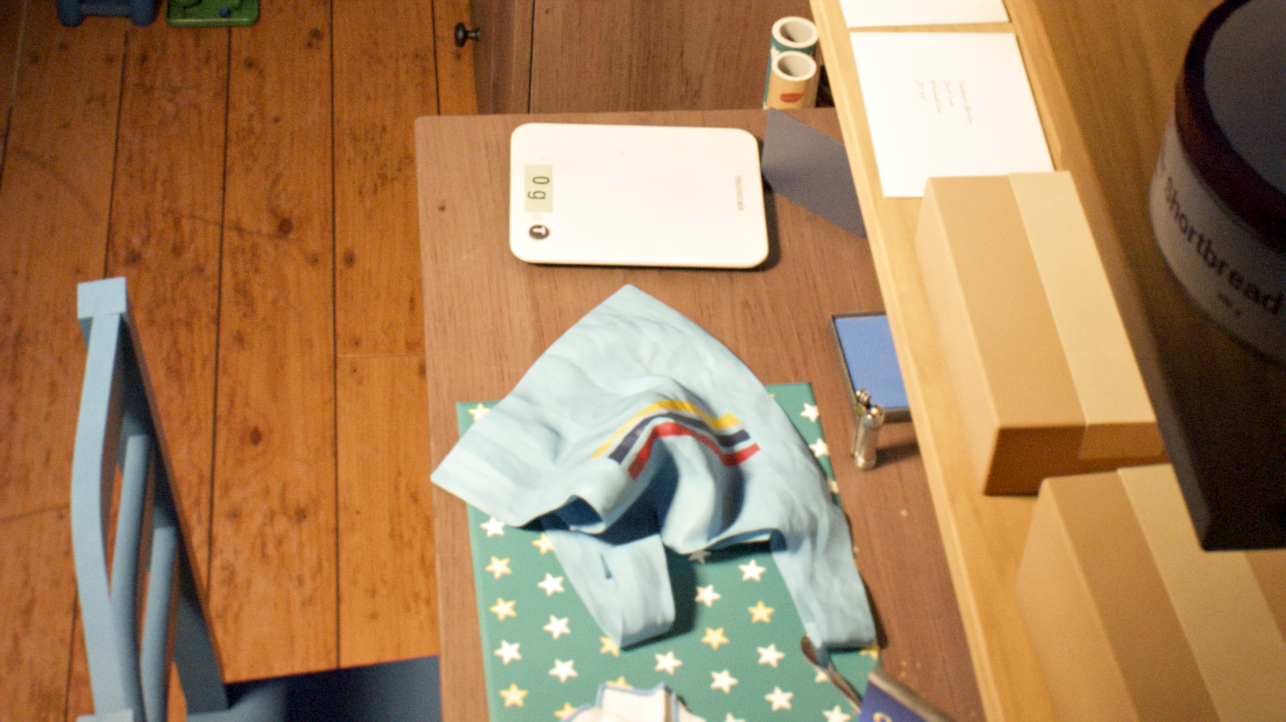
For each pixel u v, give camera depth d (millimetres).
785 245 2092
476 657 1753
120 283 1758
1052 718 1252
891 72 1635
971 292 1399
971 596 1309
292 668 2640
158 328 3010
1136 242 1048
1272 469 954
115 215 3157
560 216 2079
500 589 1800
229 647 2656
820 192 2106
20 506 2789
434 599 2719
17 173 3208
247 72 3385
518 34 2487
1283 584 1206
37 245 3109
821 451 1917
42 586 2706
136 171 3222
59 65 3377
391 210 3190
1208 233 996
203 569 2735
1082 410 1334
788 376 1976
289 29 3461
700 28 2501
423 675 2101
